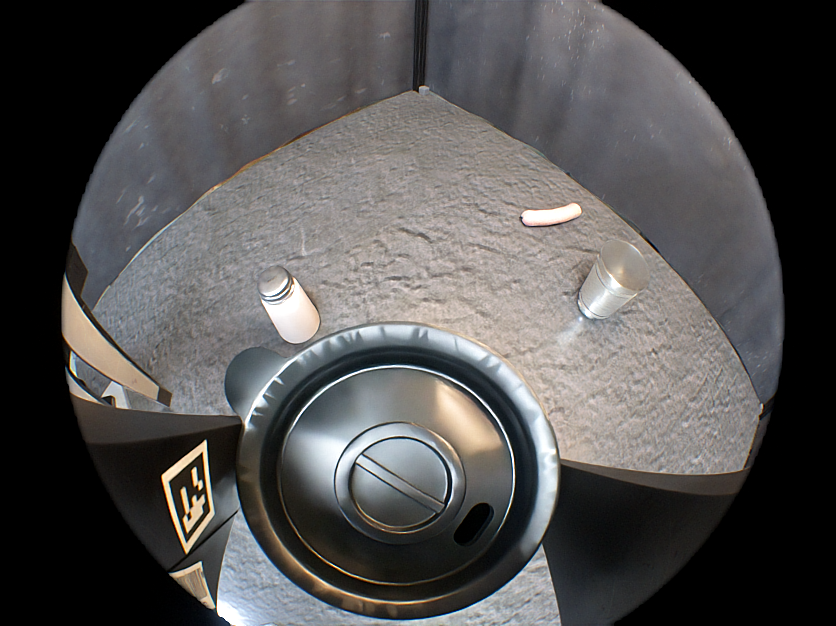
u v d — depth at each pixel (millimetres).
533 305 455
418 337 83
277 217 512
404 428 80
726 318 436
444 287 462
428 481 80
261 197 533
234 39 318
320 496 75
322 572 64
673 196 425
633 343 435
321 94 562
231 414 374
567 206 513
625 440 373
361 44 517
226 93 415
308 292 453
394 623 267
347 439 81
